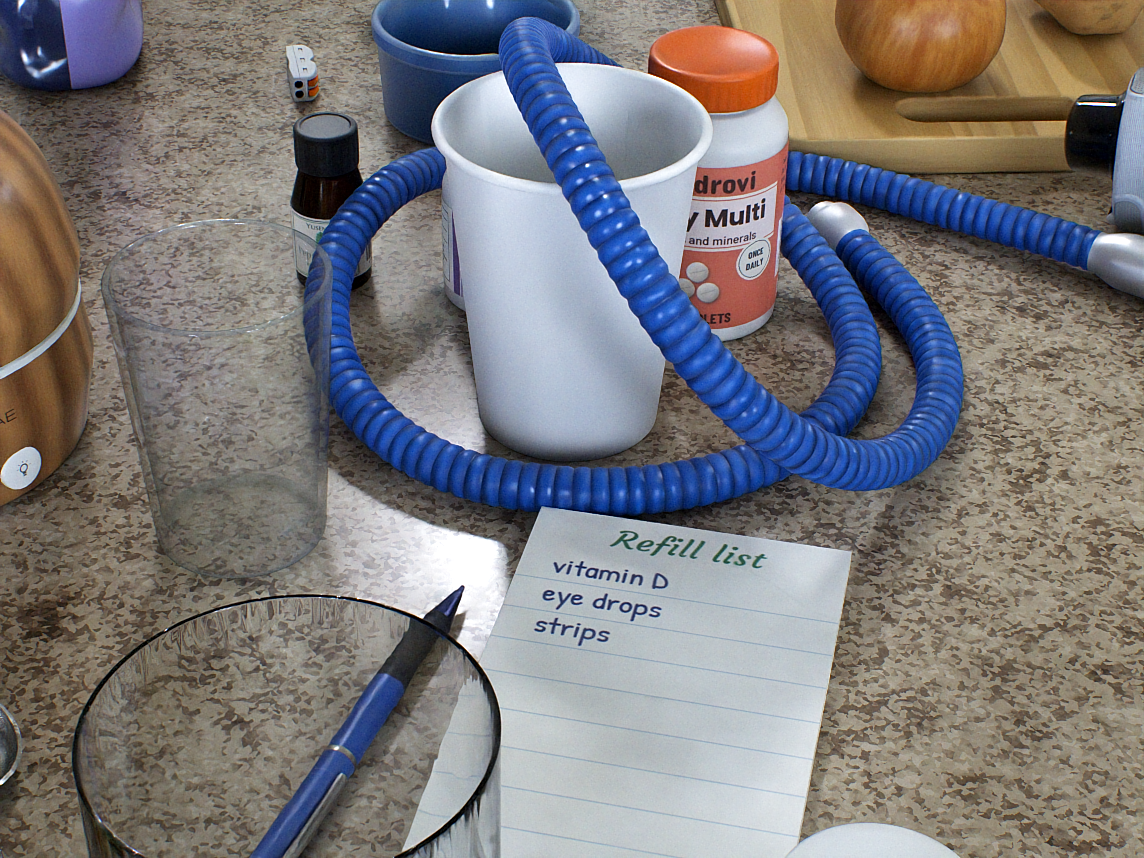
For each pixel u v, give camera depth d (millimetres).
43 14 905
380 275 799
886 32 865
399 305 781
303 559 654
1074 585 647
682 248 675
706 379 607
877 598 641
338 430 712
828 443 634
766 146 721
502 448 705
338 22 995
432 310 778
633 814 553
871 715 597
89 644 619
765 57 719
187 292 787
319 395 730
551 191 625
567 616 620
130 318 771
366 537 663
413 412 722
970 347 761
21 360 647
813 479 639
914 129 868
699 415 723
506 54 652
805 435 627
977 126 871
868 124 871
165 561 652
